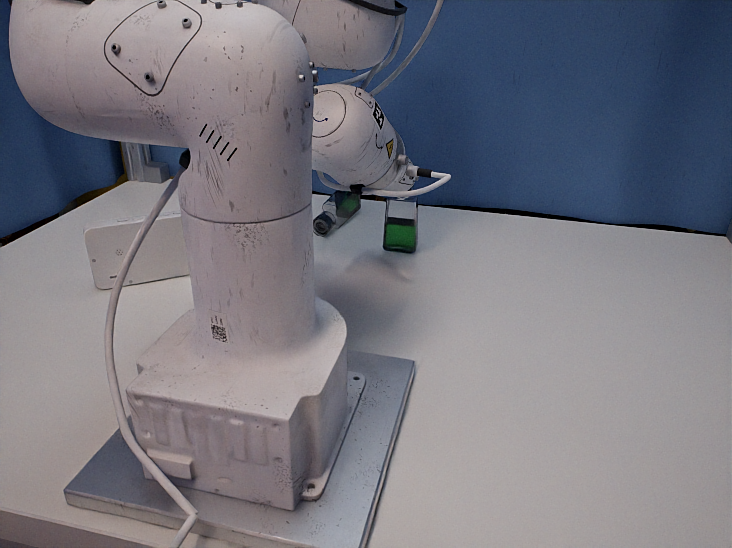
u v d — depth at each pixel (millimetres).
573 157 798
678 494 398
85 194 2573
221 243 329
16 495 389
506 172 834
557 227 800
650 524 376
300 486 368
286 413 331
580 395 487
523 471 413
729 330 579
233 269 336
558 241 759
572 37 736
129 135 327
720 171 759
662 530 373
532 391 490
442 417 460
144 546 360
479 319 589
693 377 512
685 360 533
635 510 386
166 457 364
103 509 374
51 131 800
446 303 615
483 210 1039
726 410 475
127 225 607
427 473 409
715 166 759
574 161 799
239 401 340
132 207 838
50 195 798
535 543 362
